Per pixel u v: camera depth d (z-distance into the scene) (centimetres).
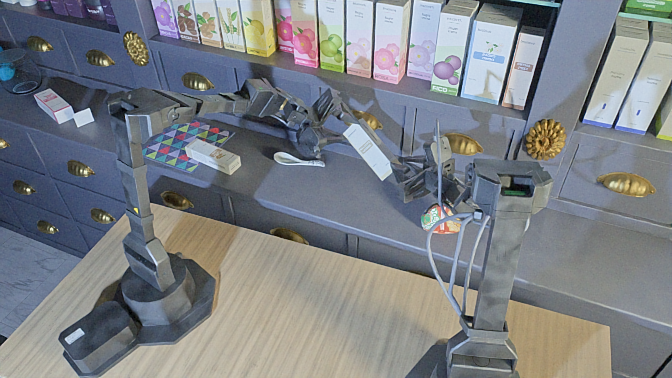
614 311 101.5
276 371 91.1
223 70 138.7
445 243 114.5
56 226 196.1
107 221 171.2
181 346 95.1
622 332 108.4
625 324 106.6
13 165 176.3
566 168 113.9
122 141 78.7
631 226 116.1
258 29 128.5
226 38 134.7
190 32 138.5
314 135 103.0
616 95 102.6
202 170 134.7
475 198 66.3
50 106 151.5
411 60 121.8
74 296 103.9
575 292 104.1
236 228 117.5
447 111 116.7
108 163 150.5
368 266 108.7
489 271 69.0
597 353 92.9
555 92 102.9
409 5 113.4
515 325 97.5
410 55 121.1
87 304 102.4
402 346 94.5
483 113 113.2
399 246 115.9
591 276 107.1
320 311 100.4
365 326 97.8
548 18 124.0
